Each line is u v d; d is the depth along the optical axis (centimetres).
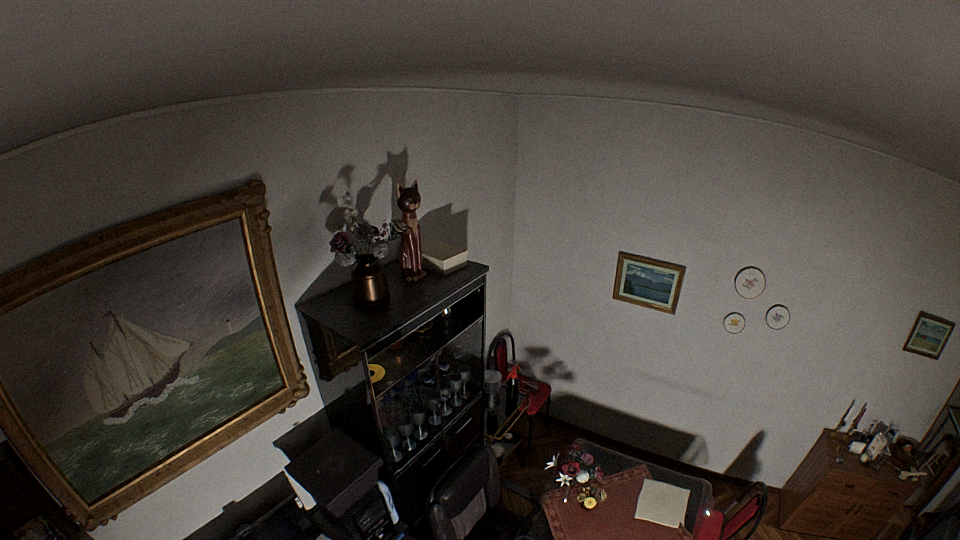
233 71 53.1
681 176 206.4
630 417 283.1
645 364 261.1
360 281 134.3
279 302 125.8
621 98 208.0
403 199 146.0
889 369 148.5
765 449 220.1
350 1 26.9
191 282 98.1
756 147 174.3
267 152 114.4
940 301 115.7
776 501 213.0
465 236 232.5
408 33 43.5
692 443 256.9
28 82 14.4
